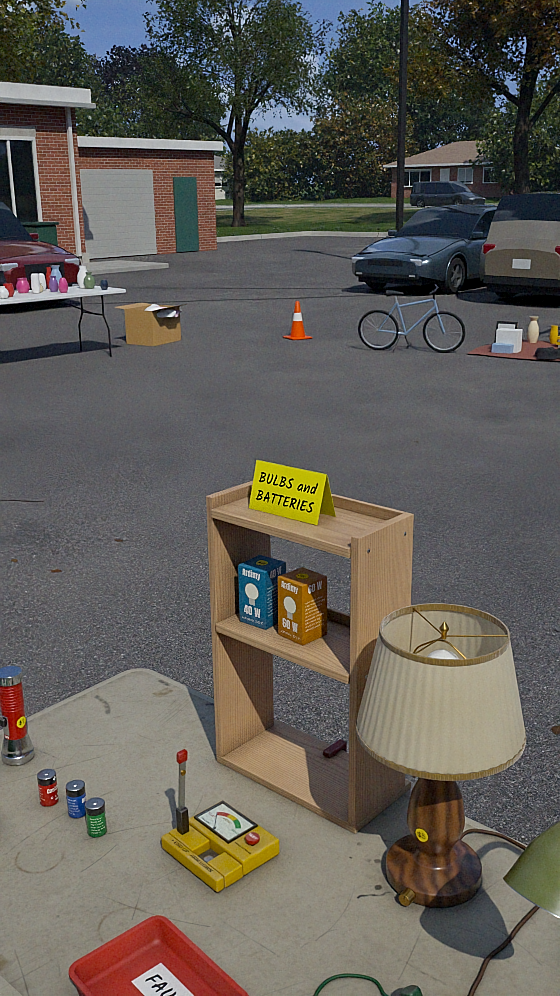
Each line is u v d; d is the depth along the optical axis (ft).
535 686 11.687
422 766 4.340
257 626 5.594
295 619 5.355
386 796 5.497
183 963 4.417
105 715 6.549
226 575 5.646
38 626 13.470
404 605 5.224
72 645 12.893
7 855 5.179
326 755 5.936
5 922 4.704
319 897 4.843
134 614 13.813
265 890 4.896
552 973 4.358
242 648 5.896
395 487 19.505
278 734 6.199
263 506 5.372
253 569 5.495
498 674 4.347
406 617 4.827
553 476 20.108
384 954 4.478
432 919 4.688
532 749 10.382
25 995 4.275
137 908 4.784
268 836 5.133
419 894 4.751
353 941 4.558
